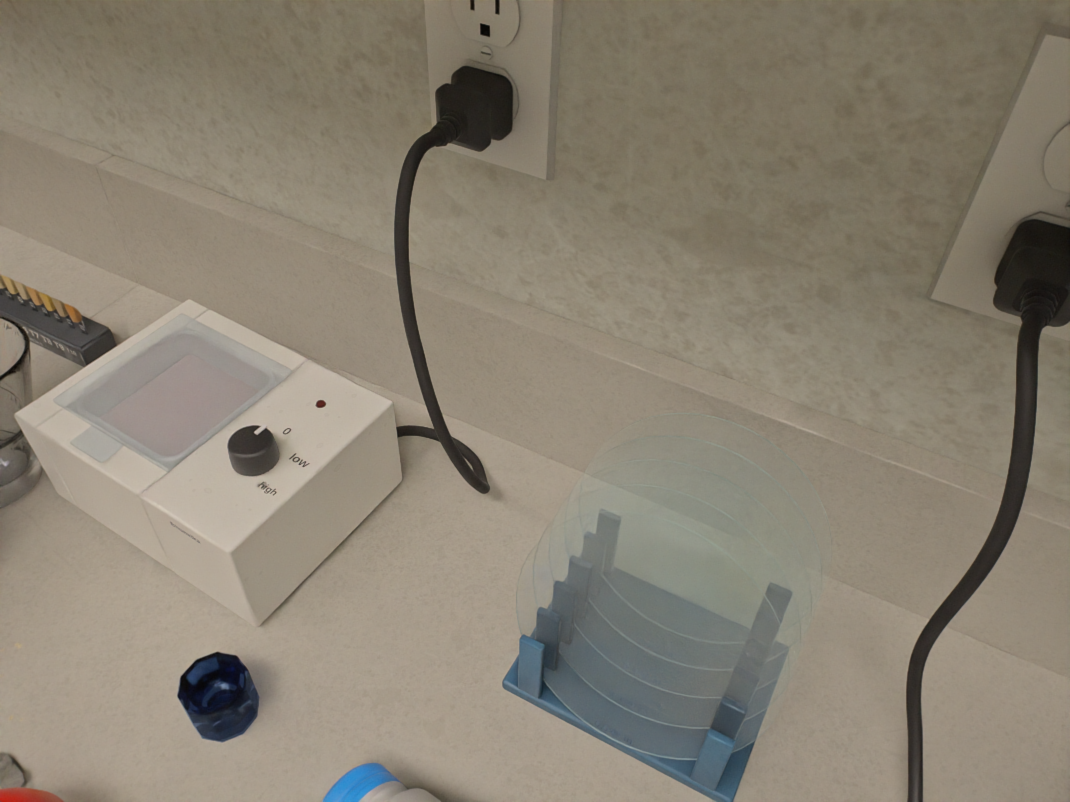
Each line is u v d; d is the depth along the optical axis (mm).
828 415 436
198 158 557
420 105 443
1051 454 392
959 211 345
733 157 378
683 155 389
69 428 454
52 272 664
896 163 345
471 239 484
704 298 432
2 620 454
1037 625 435
